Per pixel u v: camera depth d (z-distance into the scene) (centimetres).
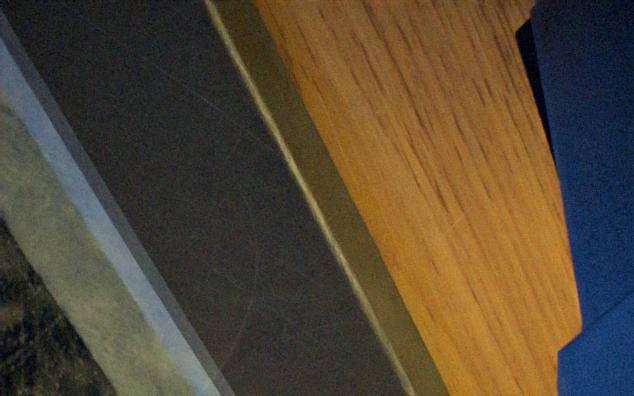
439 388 44.0
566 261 39.9
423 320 42.9
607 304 5.0
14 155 39.5
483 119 37.4
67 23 35.9
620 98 6.0
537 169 38.0
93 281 42.1
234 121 36.6
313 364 41.9
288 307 40.6
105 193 39.6
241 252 39.7
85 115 37.8
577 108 6.4
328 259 38.9
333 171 39.6
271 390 43.2
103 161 38.8
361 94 38.0
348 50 37.1
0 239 48.5
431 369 43.6
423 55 36.6
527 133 37.3
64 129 38.4
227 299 41.1
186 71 35.9
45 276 42.6
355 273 39.5
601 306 5.0
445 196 39.5
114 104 37.3
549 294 40.9
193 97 36.4
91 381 52.3
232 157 37.4
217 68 35.6
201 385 44.0
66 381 52.7
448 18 35.7
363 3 36.0
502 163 38.2
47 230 41.2
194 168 38.0
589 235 5.5
